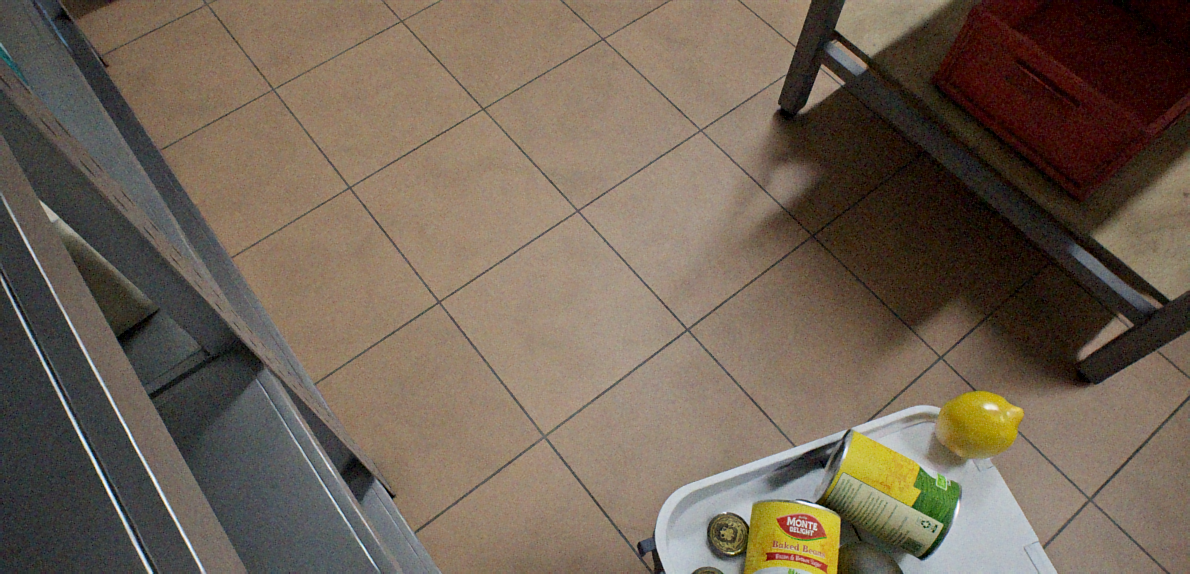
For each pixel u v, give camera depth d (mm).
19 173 316
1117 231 1159
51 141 417
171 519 223
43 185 469
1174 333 1085
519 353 1304
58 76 856
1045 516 1185
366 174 1466
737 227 1415
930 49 1320
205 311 650
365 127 1515
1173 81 1272
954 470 738
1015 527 713
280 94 1552
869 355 1303
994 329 1325
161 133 1509
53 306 253
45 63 865
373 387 1277
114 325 698
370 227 1414
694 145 1497
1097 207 1178
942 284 1364
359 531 640
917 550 663
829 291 1357
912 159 1484
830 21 1302
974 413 698
